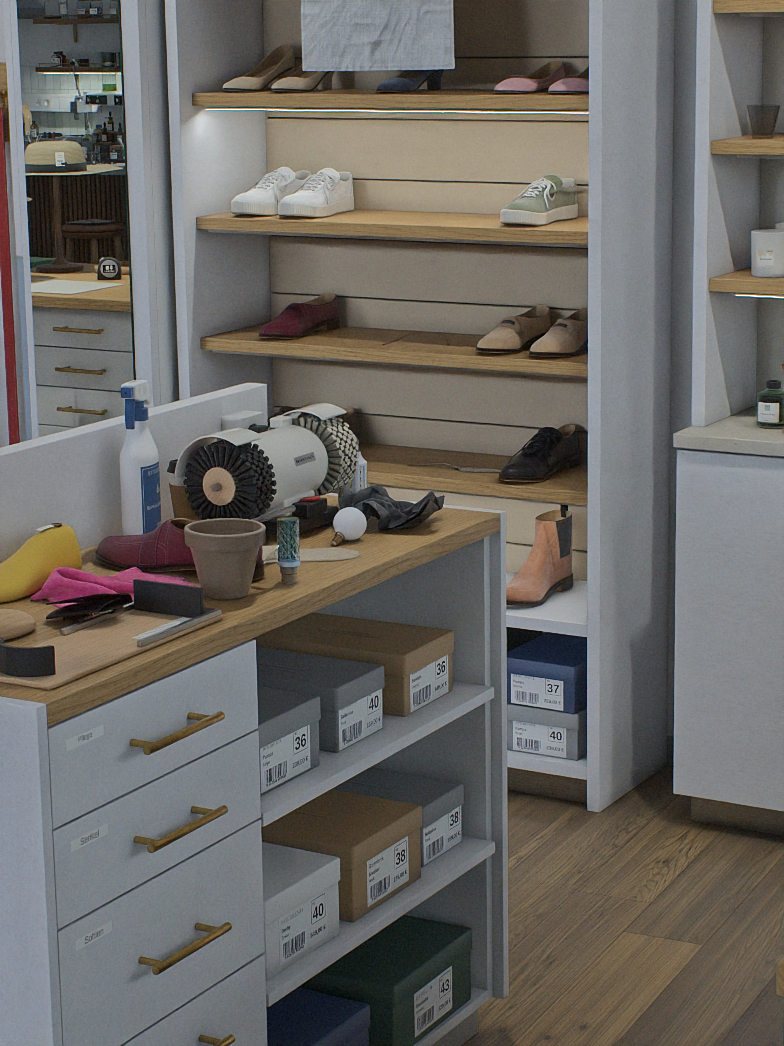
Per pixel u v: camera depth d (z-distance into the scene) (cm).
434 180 543.0
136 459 357.1
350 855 356.2
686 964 430.9
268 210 537.2
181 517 372.7
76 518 359.0
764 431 482.8
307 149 557.1
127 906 300.3
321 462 372.2
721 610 486.0
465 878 397.2
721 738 491.8
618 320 496.0
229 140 549.1
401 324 553.6
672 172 513.3
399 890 370.8
